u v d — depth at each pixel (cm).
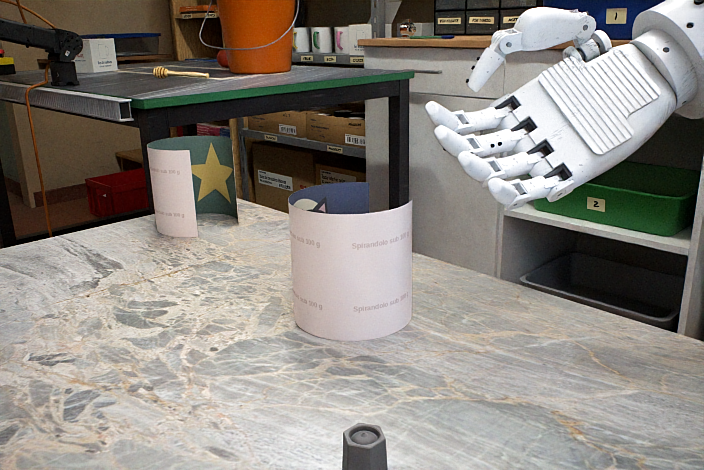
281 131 277.9
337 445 32.3
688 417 33.9
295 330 44.5
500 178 41.1
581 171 41.1
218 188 71.2
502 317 45.7
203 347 42.4
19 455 32.1
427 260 56.8
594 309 46.6
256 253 59.5
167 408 35.8
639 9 151.0
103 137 384.8
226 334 44.1
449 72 192.9
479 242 199.5
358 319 42.3
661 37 40.8
